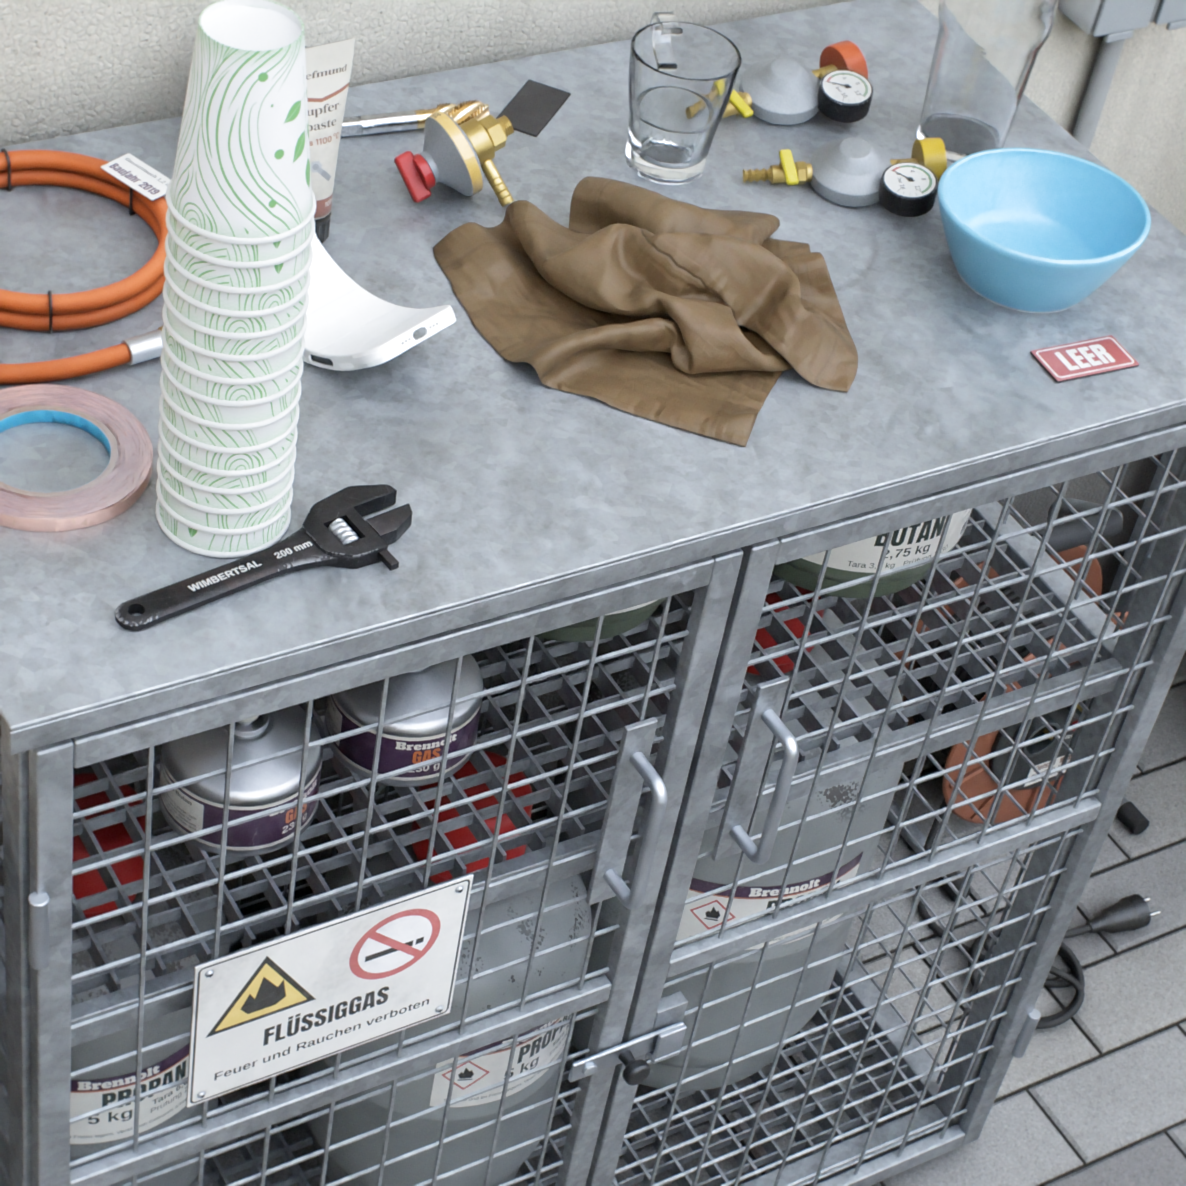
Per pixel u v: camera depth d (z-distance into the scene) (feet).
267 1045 5.571
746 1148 7.209
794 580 6.663
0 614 4.668
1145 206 5.864
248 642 4.707
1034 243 6.025
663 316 5.524
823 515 5.288
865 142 6.075
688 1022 7.524
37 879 4.798
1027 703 6.350
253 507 4.798
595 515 5.115
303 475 5.077
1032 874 7.212
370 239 5.706
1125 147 7.994
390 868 6.755
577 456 5.245
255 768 5.609
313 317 5.404
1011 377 5.669
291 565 4.837
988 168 6.011
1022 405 5.598
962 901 7.618
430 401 5.309
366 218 5.763
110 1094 6.536
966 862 6.686
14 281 5.406
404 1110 6.931
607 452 5.269
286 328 4.541
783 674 6.412
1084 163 5.999
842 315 5.722
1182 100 7.983
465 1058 6.108
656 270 5.531
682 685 5.478
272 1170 5.992
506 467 5.186
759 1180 7.672
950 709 8.675
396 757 5.869
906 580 6.700
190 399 4.633
